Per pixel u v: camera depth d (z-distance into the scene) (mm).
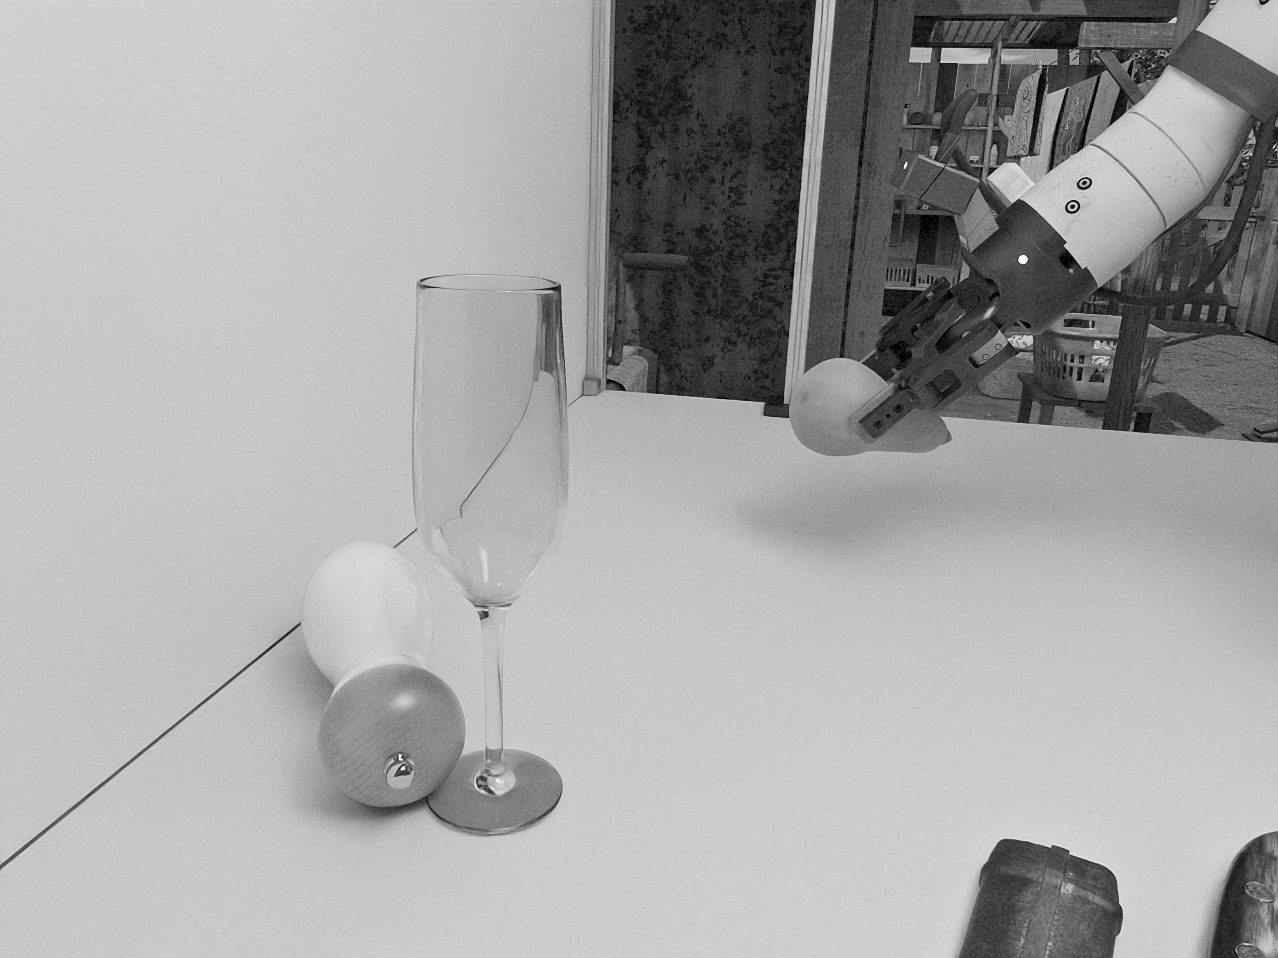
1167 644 579
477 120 757
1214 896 375
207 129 444
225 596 492
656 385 2461
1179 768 456
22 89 344
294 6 502
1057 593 646
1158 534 762
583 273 1108
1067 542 738
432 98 674
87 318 384
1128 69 3669
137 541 424
